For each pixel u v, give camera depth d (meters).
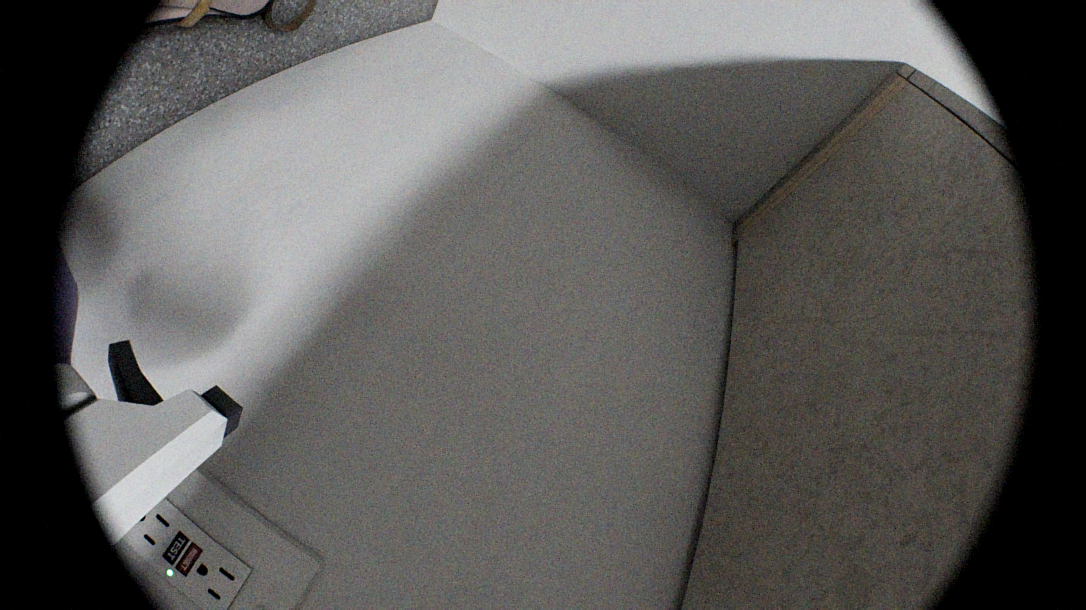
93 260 0.176
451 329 0.279
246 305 0.220
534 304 0.322
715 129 0.484
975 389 0.138
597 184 0.449
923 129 0.256
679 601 0.242
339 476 0.200
